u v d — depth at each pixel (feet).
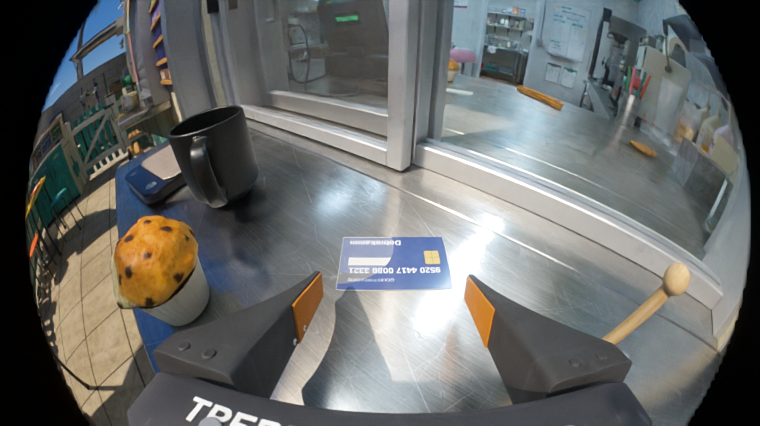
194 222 0.757
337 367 0.448
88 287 3.350
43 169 3.646
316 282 0.468
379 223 0.769
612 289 0.565
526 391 0.223
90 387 1.737
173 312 0.423
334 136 1.109
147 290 0.347
